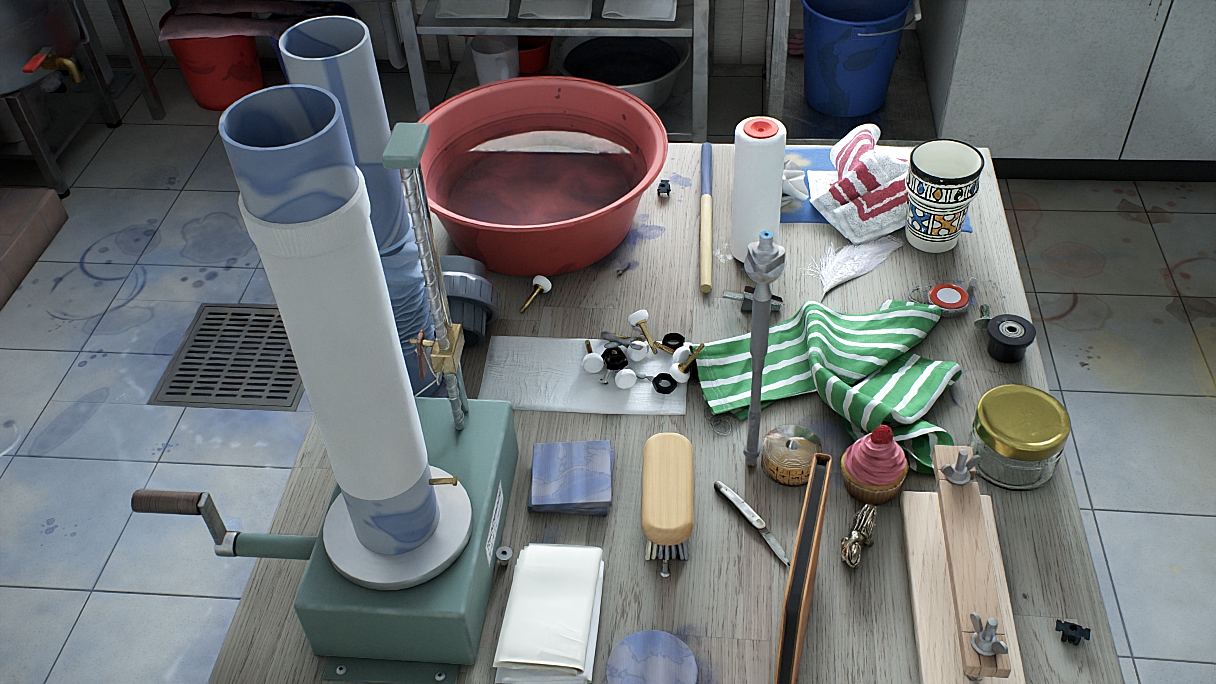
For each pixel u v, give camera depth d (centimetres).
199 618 199.0
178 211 286.8
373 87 97.9
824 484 92.4
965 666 91.0
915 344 125.3
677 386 123.6
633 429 119.6
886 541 107.8
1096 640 99.4
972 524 100.5
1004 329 123.3
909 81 289.0
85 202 291.4
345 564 96.9
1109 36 245.3
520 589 102.6
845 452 112.2
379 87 99.3
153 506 100.8
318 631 98.2
